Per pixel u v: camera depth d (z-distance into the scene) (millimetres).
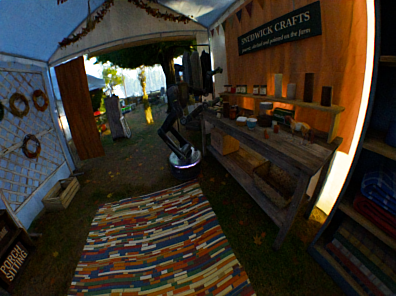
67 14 1280
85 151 2349
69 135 4795
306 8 577
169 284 646
